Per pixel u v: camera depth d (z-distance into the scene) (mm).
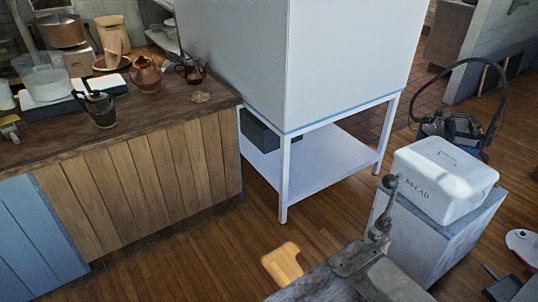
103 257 2130
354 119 3502
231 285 1986
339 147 2715
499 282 2018
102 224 1912
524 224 2387
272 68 1696
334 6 1556
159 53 4910
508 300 1926
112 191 1837
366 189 2658
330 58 1722
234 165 2295
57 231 1769
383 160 2956
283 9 1452
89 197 1774
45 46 4421
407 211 1725
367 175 2793
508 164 2930
